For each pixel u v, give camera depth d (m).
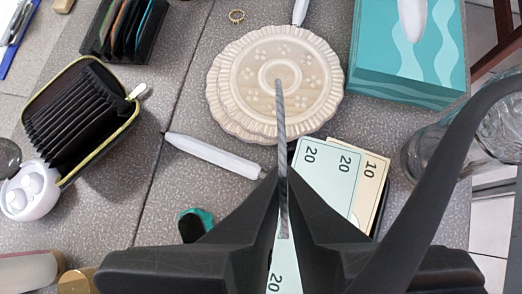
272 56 0.287
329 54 0.280
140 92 0.301
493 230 0.963
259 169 0.264
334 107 0.266
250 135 0.271
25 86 0.399
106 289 0.051
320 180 0.255
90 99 0.242
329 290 0.059
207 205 0.270
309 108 0.268
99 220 0.272
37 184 0.254
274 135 0.264
